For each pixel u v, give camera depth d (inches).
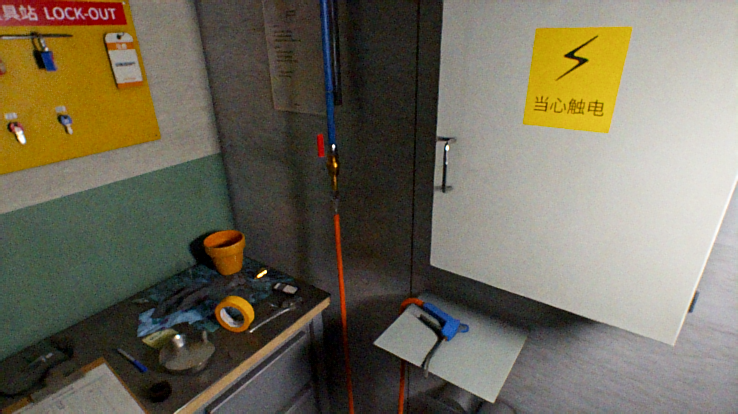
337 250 48.54
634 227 25.47
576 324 37.08
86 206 47.80
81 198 47.18
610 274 27.34
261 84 50.65
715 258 29.04
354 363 59.93
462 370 35.41
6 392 40.23
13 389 40.55
